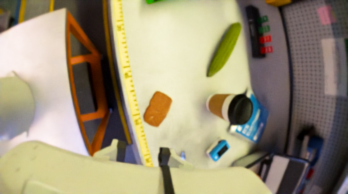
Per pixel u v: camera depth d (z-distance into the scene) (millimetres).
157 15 271
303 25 384
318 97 398
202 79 327
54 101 263
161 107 292
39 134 250
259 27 351
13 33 183
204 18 312
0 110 122
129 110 276
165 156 129
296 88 509
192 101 324
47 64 246
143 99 283
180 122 320
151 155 304
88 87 729
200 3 303
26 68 221
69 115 281
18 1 561
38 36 223
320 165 372
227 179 92
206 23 315
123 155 120
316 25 323
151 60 280
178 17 288
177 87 307
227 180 90
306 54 418
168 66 294
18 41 196
